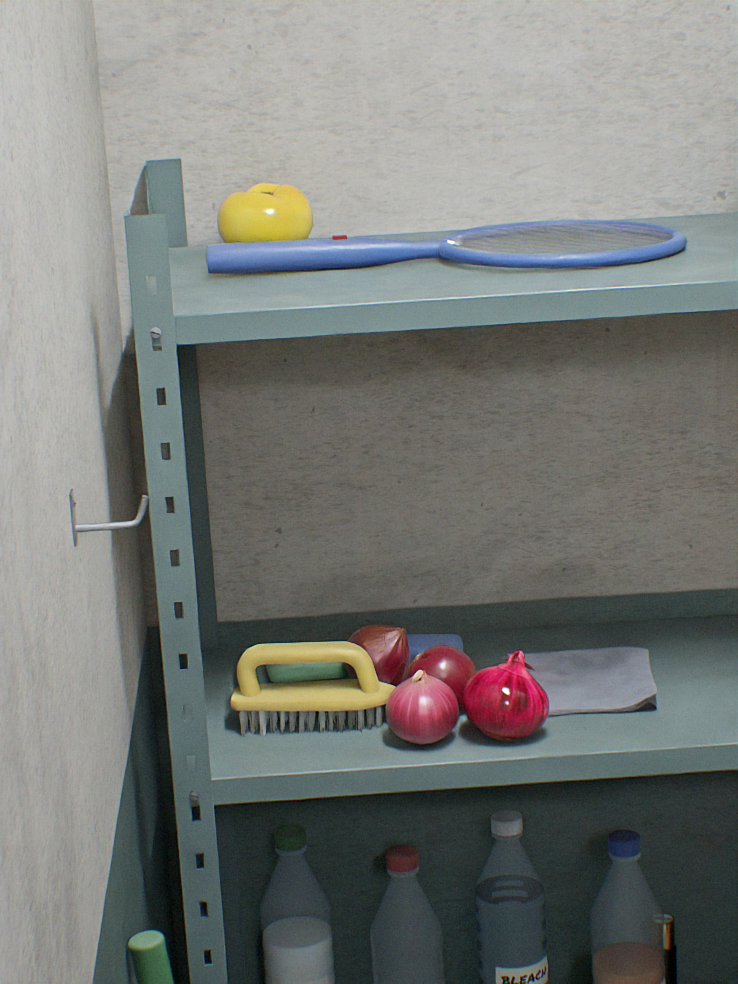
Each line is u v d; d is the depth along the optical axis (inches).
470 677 86.71
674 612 96.87
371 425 94.06
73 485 69.78
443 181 91.38
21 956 51.73
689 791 99.20
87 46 85.08
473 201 91.65
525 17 89.72
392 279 81.98
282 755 84.45
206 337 78.20
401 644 89.02
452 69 90.17
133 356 92.85
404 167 91.16
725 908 100.83
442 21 89.63
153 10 89.06
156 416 78.78
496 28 89.79
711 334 93.58
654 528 95.80
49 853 58.02
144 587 95.60
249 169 90.93
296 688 87.13
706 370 93.99
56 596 63.30
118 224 91.33
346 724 87.06
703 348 93.73
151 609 95.88
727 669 90.41
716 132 91.28
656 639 94.20
